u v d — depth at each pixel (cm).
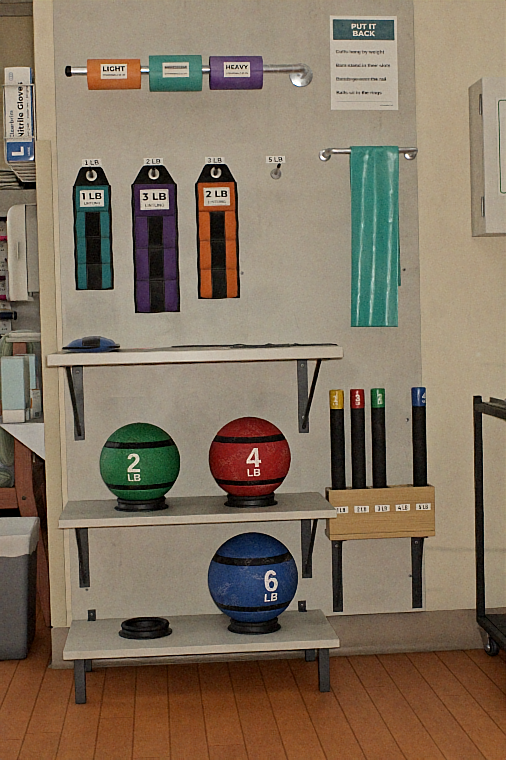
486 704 263.6
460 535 308.6
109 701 272.9
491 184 291.9
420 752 235.2
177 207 293.7
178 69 284.3
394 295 294.4
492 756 231.8
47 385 298.3
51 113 296.0
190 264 298.4
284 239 300.0
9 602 307.3
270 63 297.9
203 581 301.9
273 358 255.8
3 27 757.8
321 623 289.7
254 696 274.1
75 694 271.4
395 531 296.1
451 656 302.4
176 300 294.6
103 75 283.8
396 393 303.8
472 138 301.4
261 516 272.1
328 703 267.6
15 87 295.6
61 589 300.7
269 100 298.2
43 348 297.9
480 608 303.7
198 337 299.3
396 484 304.8
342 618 306.6
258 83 287.9
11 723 258.9
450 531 308.4
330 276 301.3
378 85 300.2
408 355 303.7
